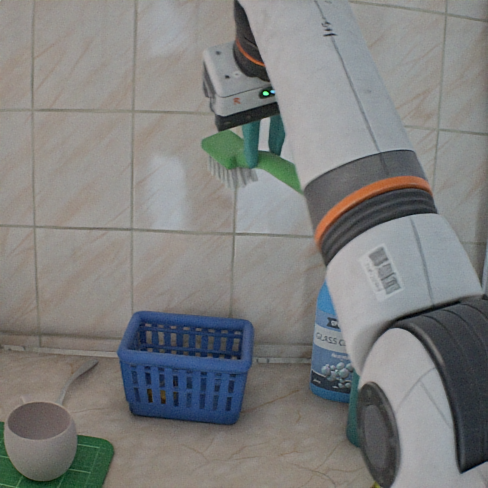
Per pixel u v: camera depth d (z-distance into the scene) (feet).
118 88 3.080
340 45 1.352
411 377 0.989
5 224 3.225
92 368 3.288
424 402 0.963
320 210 1.274
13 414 2.504
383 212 1.196
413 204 1.209
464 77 3.136
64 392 3.000
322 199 1.269
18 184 3.174
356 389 2.761
